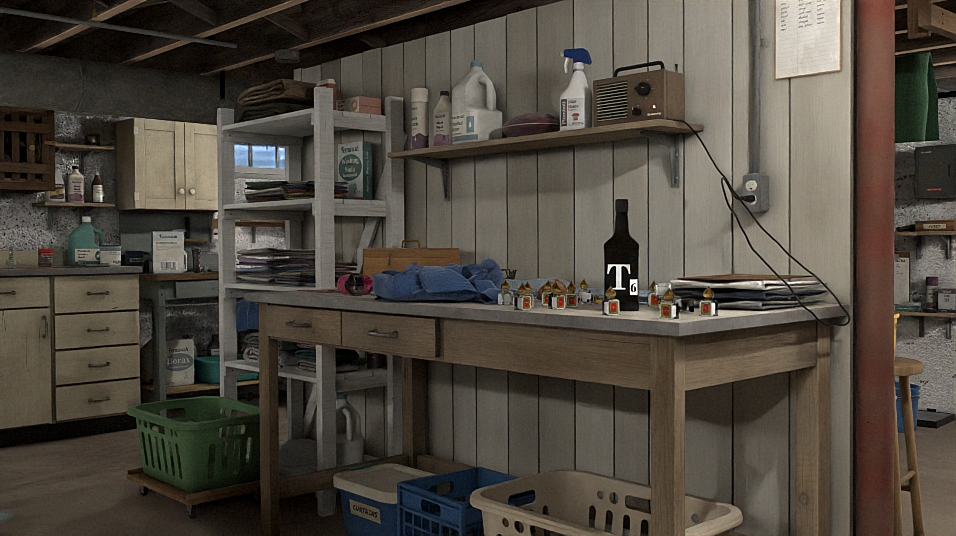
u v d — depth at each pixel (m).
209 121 4.451
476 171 3.465
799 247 2.529
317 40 3.779
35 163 4.996
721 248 2.707
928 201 5.443
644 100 2.706
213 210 5.775
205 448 3.491
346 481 3.176
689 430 2.798
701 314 2.065
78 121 5.467
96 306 4.986
